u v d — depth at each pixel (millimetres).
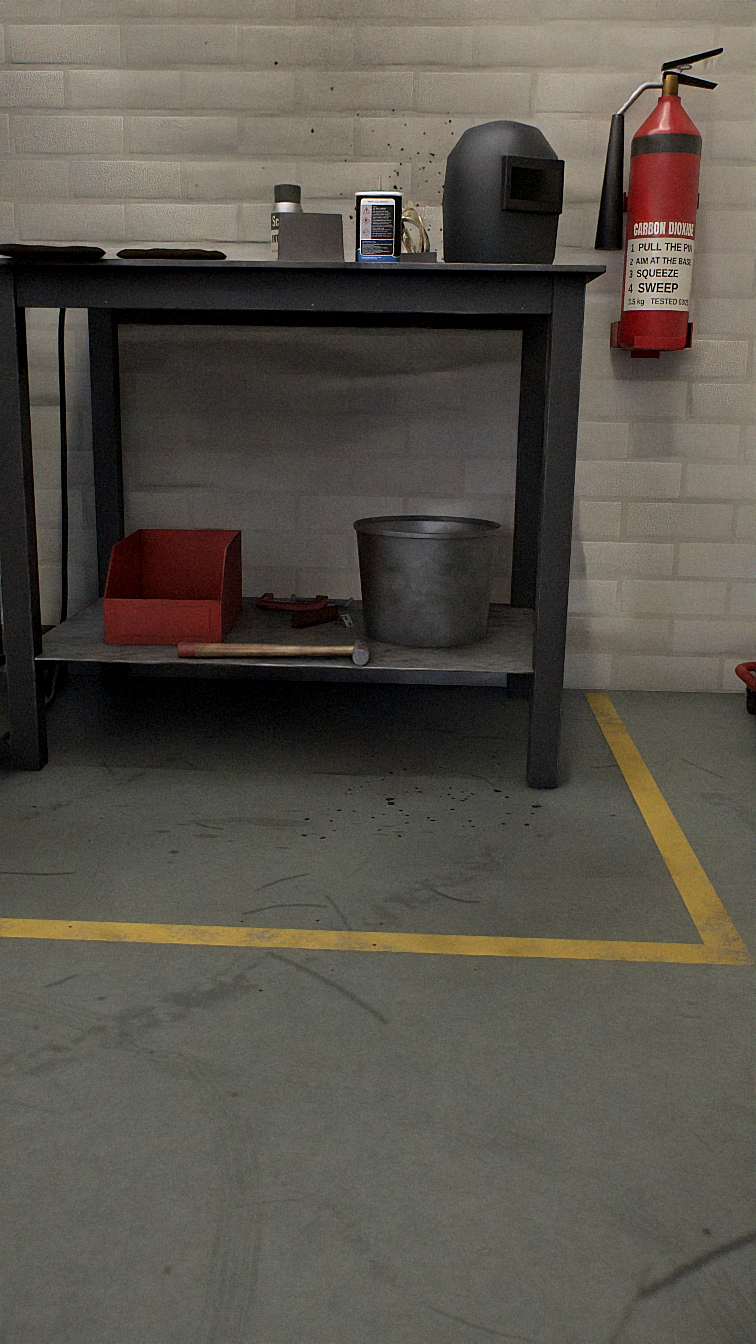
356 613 2437
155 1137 1074
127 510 2626
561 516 1904
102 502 2518
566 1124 1103
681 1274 919
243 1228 961
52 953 1411
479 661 2039
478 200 2171
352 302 1849
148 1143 1065
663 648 2644
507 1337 855
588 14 2342
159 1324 861
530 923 1512
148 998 1313
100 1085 1151
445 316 2403
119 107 2425
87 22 2390
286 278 1845
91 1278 904
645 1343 852
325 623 2332
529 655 2090
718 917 1537
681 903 1578
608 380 2511
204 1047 1219
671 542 2588
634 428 2532
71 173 2462
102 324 2429
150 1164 1037
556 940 1466
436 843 1768
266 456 2584
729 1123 1108
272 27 2376
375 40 2372
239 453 2586
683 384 2505
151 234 2483
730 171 2399
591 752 2216
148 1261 923
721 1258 936
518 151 2145
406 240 2180
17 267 1862
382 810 1899
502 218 2166
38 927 1476
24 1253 929
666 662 2652
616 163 2314
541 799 1962
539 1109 1125
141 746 2205
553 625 1948
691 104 2373
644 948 1449
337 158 2430
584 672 2666
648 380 2507
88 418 2581
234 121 2421
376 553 2125
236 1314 872
